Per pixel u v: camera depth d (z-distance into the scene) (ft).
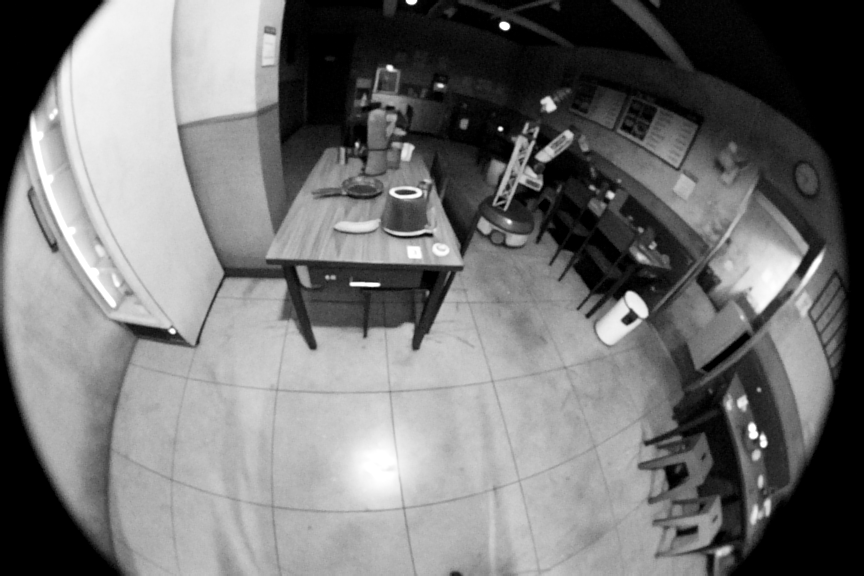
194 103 2.046
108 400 1.644
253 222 3.917
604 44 5.804
